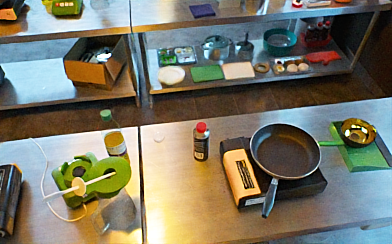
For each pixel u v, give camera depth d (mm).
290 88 2832
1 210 1105
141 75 2972
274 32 2924
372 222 1193
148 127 1480
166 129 1470
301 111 1539
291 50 2804
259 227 1153
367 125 1389
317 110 1542
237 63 2748
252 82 2635
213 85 2596
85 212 1185
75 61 2363
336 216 1179
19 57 3176
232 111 2650
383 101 1579
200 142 1243
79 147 1405
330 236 1736
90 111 2666
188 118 2602
